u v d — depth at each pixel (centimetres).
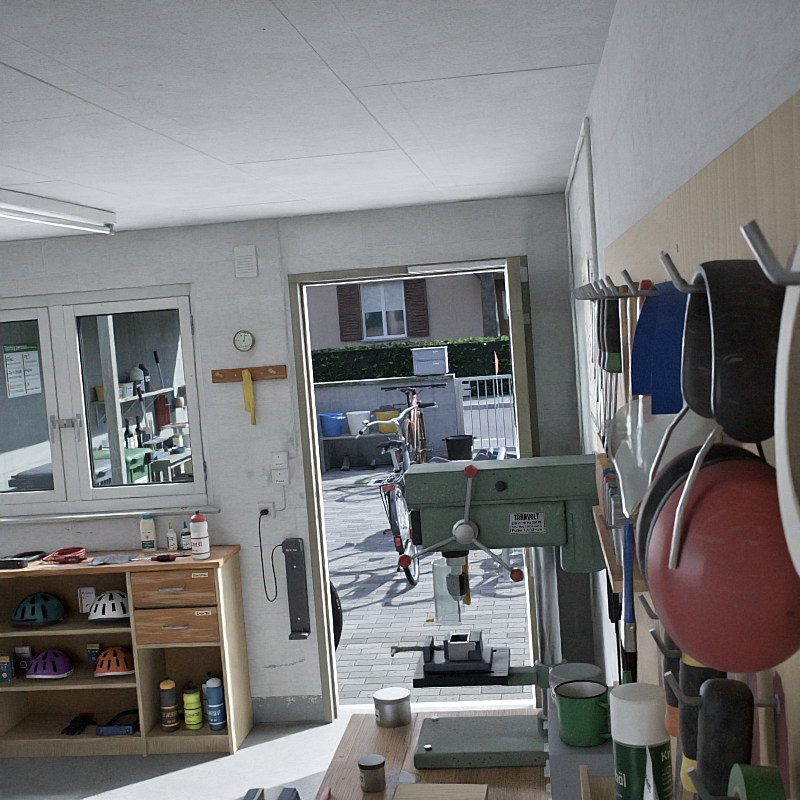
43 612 519.8
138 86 211.9
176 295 516.8
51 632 492.0
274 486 509.8
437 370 1373.3
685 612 50.1
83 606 520.1
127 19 166.2
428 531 238.9
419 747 241.0
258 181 366.0
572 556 236.6
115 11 161.6
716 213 76.7
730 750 64.4
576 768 170.2
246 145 291.1
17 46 176.8
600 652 426.5
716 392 49.1
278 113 249.8
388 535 943.7
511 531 236.7
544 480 233.4
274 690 517.8
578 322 433.9
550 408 492.0
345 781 234.8
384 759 230.1
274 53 193.9
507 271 391.4
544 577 239.6
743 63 77.7
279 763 473.0
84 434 527.0
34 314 525.1
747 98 76.9
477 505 237.5
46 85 204.9
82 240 510.9
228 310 505.5
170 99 226.0
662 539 51.0
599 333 149.4
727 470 50.8
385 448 786.5
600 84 222.6
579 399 444.6
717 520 49.4
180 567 480.7
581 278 377.0
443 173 381.9
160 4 159.8
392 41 191.3
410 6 170.3
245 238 501.7
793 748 62.4
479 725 251.1
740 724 64.2
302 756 478.7
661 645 74.7
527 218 486.2
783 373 37.1
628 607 141.1
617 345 131.3
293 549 504.0
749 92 76.9
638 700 108.2
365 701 541.4
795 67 63.1
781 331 37.7
